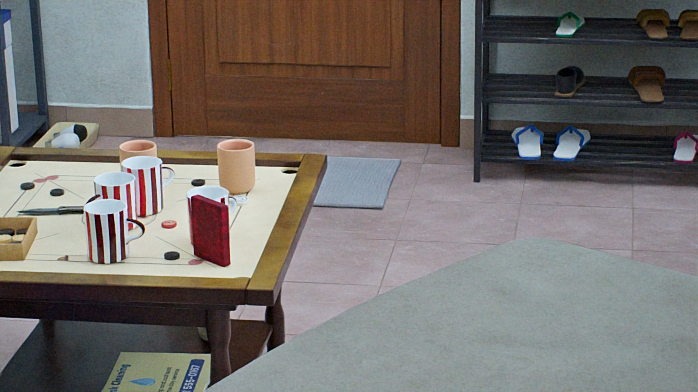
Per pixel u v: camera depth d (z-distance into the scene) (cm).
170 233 341.7
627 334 181.8
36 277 318.0
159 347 369.8
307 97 538.1
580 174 511.8
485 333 182.6
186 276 317.5
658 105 492.0
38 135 553.2
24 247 330.1
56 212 353.4
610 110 524.6
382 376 173.6
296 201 352.7
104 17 538.5
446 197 495.5
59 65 546.3
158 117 547.4
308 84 536.5
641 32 497.7
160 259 329.3
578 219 478.0
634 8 512.7
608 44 488.1
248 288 312.0
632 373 173.3
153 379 351.7
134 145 364.1
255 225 345.0
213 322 324.2
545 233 468.7
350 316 187.2
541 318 185.9
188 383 349.8
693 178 507.1
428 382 172.2
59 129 549.3
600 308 188.1
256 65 537.9
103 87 546.6
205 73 540.7
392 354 178.2
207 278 316.4
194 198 325.9
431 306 189.3
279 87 538.3
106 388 348.2
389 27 526.6
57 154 382.3
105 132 551.1
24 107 552.3
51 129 543.9
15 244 328.6
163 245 335.9
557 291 192.5
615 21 509.9
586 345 179.5
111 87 546.2
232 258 329.2
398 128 537.1
